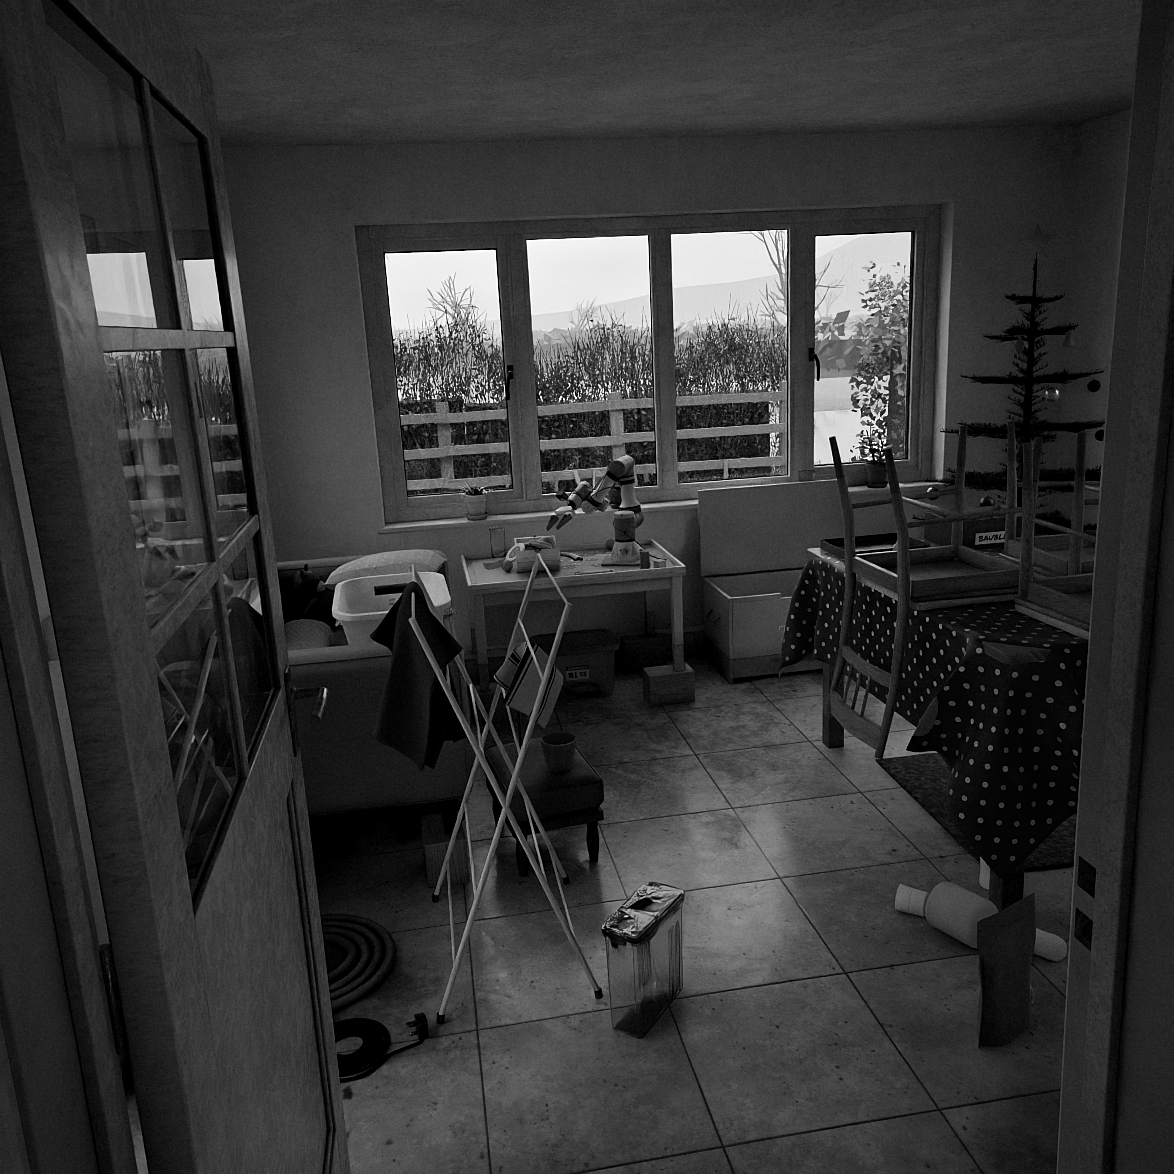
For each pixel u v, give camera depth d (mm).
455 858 2967
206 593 1123
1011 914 2217
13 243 705
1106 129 4514
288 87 3217
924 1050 2228
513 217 4353
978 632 2620
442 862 2960
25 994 684
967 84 3698
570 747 3002
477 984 2525
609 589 4174
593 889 2921
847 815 3279
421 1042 2299
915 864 2970
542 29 2734
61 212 756
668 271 4627
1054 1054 2202
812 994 2425
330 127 3833
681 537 4807
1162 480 807
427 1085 2198
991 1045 2230
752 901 2821
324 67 3005
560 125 3999
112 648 779
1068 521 4650
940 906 2595
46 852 725
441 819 3089
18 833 692
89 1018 761
